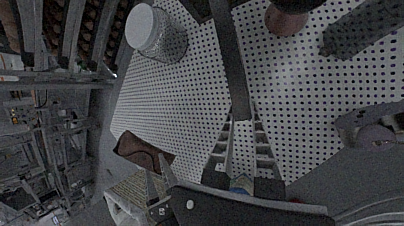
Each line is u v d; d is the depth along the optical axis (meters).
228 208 0.067
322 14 0.219
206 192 0.088
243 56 0.316
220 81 0.357
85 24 0.507
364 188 0.228
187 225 0.069
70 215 3.832
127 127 0.622
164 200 0.229
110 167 0.837
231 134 0.113
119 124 0.654
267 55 0.290
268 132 0.323
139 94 0.529
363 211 0.220
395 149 0.192
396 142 0.113
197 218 0.070
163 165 0.250
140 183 0.522
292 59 0.267
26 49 0.330
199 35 0.359
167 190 0.217
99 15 0.475
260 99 0.317
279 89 0.293
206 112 0.397
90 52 0.552
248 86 0.325
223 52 0.112
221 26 0.108
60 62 0.469
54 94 1.483
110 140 0.747
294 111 0.286
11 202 1.947
